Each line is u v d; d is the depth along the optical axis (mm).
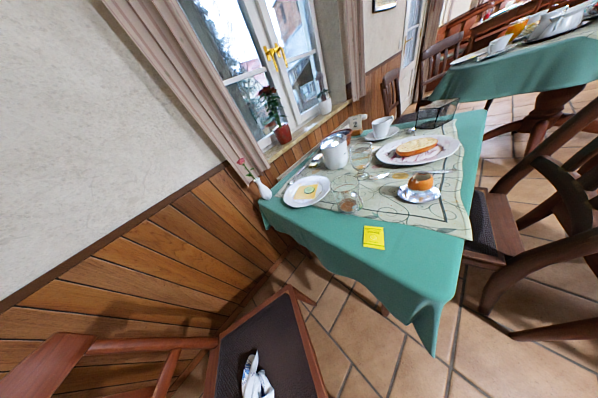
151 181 509
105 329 524
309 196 494
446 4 2593
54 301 428
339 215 379
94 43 367
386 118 590
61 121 364
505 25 2516
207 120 508
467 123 446
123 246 500
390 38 1461
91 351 309
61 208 397
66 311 450
